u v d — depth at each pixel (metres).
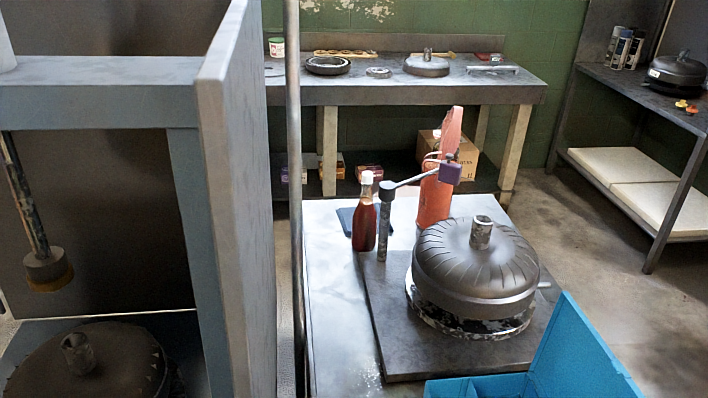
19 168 0.718
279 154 3.421
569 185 3.639
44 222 1.144
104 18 0.942
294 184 0.811
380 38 3.160
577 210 3.331
